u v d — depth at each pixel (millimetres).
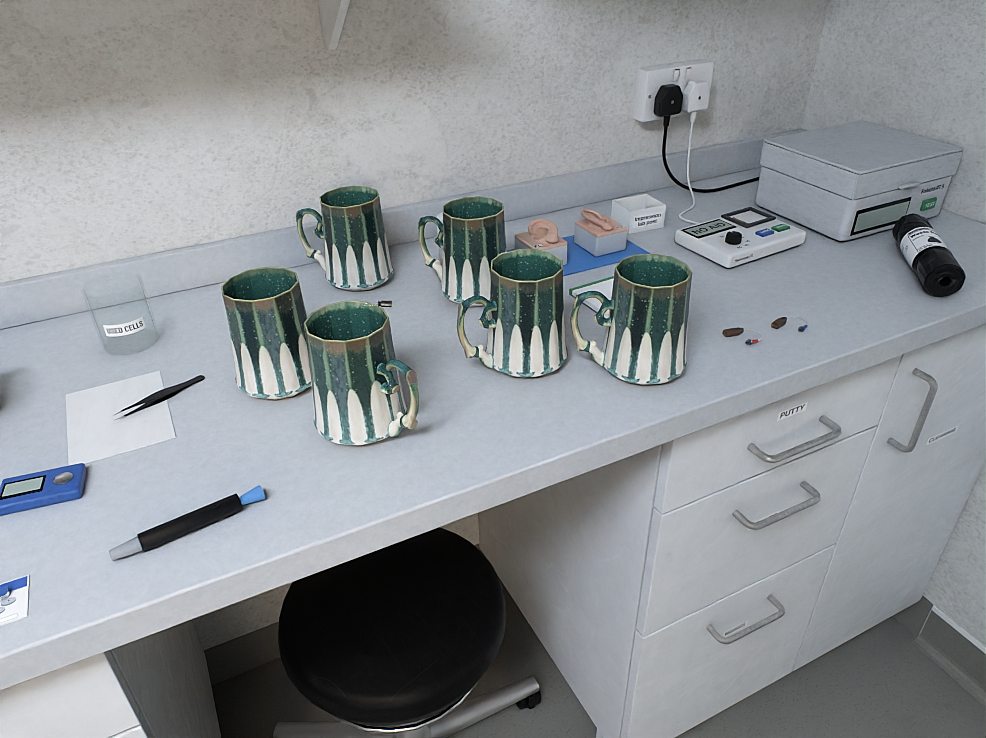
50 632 579
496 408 816
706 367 877
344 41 1024
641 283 859
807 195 1192
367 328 775
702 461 913
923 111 1271
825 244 1165
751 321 966
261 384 816
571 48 1186
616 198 1354
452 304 1022
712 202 1327
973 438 1256
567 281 1074
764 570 1142
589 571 1175
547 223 1116
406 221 1182
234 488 715
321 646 1029
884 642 1581
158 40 923
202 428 796
